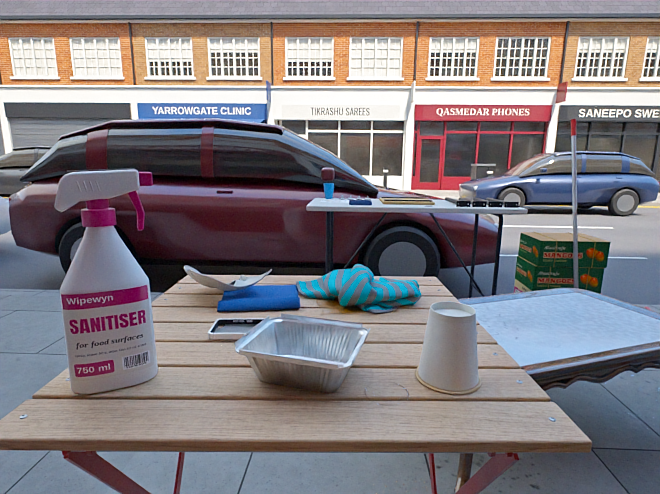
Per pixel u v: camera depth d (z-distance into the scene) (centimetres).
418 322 69.3
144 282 47.6
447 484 127.8
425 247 321.6
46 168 342.6
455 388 47.6
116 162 339.2
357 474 131.5
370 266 326.6
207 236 328.3
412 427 41.4
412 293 76.1
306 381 47.1
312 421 42.2
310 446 39.4
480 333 65.0
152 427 41.0
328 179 300.8
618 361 129.6
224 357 55.9
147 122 338.9
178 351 57.6
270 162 333.2
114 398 46.5
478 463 136.8
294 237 325.3
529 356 126.1
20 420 41.8
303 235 324.7
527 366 119.0
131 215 328.8
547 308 169.1
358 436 40.0
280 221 323.7
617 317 159.8
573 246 236.6
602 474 132.7
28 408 43.9
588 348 132.1
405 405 45.2
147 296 47.7
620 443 147.8
